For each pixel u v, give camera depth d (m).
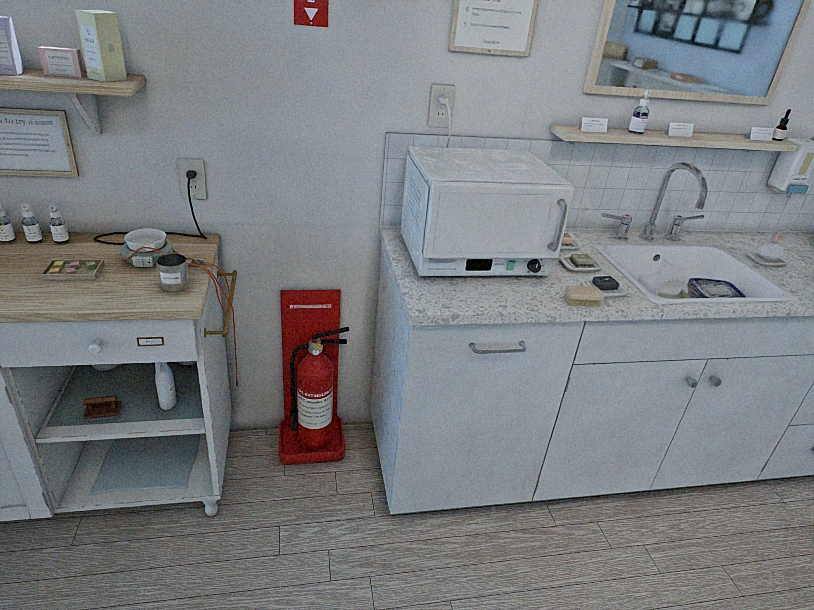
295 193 1.720
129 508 1.813
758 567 1.840
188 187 1.564
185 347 1.421
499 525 1.888
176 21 1.431
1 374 1.366
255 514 1.837
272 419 2.166
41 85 1.304
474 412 1.609
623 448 1.816
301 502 1.895
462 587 1.684
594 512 1.972
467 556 1.776
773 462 2.012
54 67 1.359
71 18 1.387
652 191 1.938
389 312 1.722
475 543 1.819
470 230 1.437
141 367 1.798
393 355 1.666
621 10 1.597
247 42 1.484
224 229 1.738
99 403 1.581
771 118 1.886
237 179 1.666
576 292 1.470
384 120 1.655
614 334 1.552
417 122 1.676
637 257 1.886
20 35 1.386
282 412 2.157
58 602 1.537
